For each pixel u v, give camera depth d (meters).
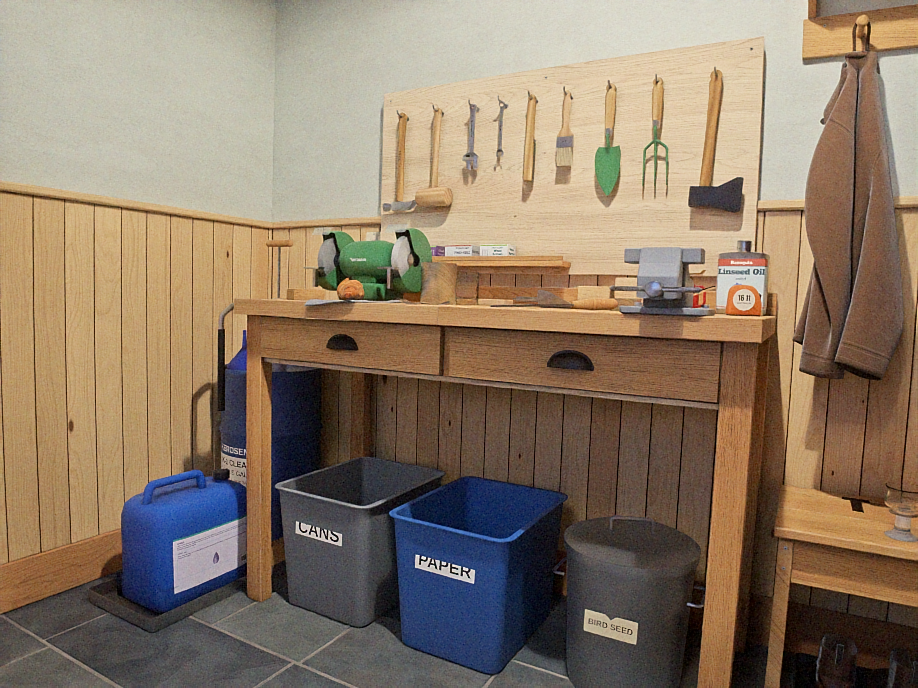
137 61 1.945
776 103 1.595
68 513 1.835
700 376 1.191
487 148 1.959
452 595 1.531
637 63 1.719
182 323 2.150
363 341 1.585
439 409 2.138
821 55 1.521
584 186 1.812
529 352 1.363
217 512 1.835
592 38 1.824
